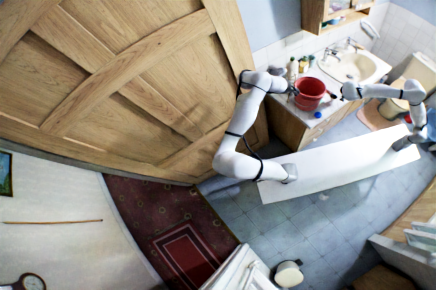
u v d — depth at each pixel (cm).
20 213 90.4
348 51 111.0
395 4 78.0
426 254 53.9
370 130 166.9
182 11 39.1
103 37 34.9
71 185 172.9
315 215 157.2
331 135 177.8
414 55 100.0
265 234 163.3
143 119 72.9
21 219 87.7
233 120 54.5
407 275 74.7
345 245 137.9
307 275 136.6
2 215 72.1
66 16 22.9
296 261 142.1
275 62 104.3
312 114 104.4
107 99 54.1
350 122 176.0
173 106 74.8
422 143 142.2
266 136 167.3
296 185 110.9
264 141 177.5
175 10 37.8
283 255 151.2
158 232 190.0
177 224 188.0
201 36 49.4
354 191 153.7
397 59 134.1
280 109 123.8
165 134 90.6
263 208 172.7
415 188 131.9
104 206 198.8
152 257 181.2
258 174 59.9
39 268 70.3
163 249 181.2
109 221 186.3
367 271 118.8
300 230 156.1
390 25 105.5
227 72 72.7
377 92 58.7
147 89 58.9
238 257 121.6
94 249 135.2
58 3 18.8
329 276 129.7
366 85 61.0
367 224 138.5
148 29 39.9
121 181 225.7
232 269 98.7
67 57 33.4
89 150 67.7
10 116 33.0
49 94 38.5
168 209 196.6
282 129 156.2
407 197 132.5
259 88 50.9
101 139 68.5
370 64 108.6
